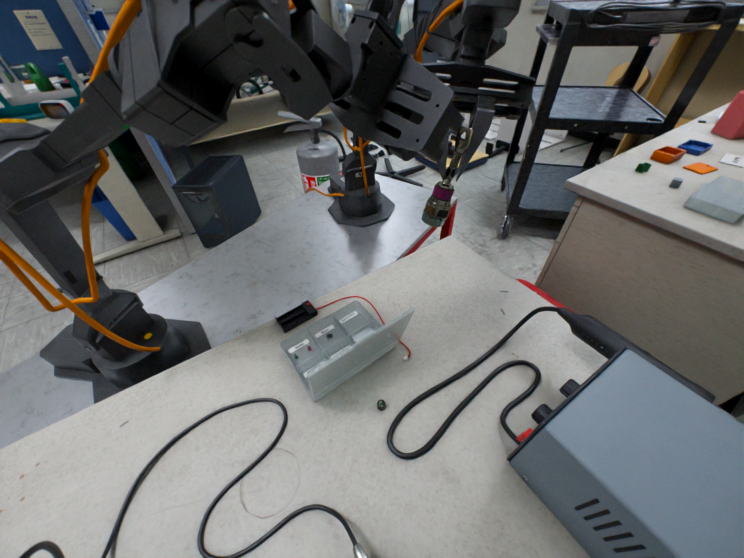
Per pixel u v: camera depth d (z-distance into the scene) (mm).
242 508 343
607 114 1452
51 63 2228
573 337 488
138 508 346
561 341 484
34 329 1493
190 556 315
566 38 1224
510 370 451
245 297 728
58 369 594
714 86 2116
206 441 395
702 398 289
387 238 876
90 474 372
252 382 452
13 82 1727
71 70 1703
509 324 511
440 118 202
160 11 171
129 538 327
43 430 412
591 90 1759
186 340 633
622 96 1653
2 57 2104
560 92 1753
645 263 801
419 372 454
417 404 420
